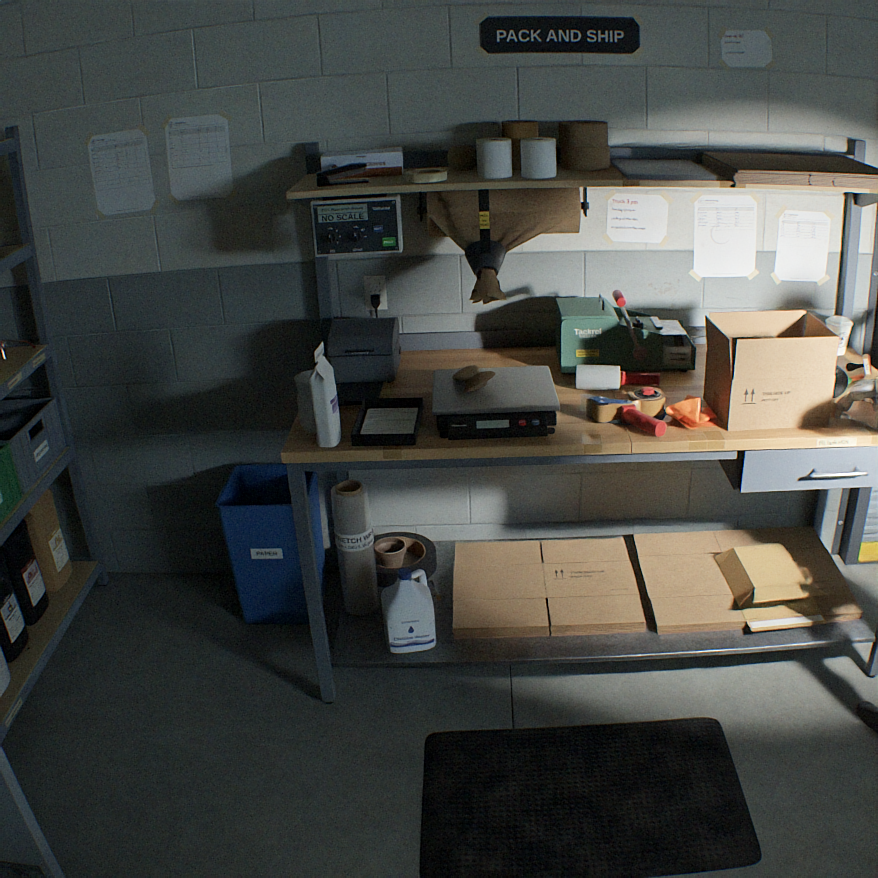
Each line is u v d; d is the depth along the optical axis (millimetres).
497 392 2488
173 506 3359
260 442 3228
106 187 2829
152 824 2303
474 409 2395
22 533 2920
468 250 2629
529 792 2379
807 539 3129
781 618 2719
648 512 3303
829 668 2753
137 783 2449
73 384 3150
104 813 2333
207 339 3062
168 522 3391
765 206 2792
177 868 2161
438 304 2986
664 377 2718
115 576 3478
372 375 2754
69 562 3271
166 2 2560
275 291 2981
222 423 3200
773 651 2865
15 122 2729
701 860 2103
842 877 1991
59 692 2822
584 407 2538
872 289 2888
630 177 2399
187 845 2237
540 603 2881
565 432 2394
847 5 2478
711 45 2574
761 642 2672
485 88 2671
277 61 2646
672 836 2188
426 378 2794
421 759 2535
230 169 2801
